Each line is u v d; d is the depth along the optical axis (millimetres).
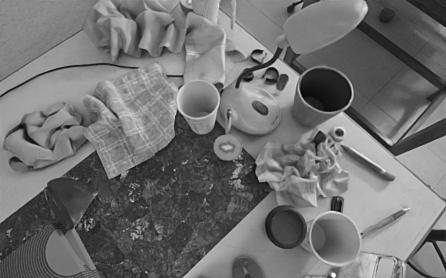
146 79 575
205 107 531
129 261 452
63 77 581
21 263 406
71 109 537
